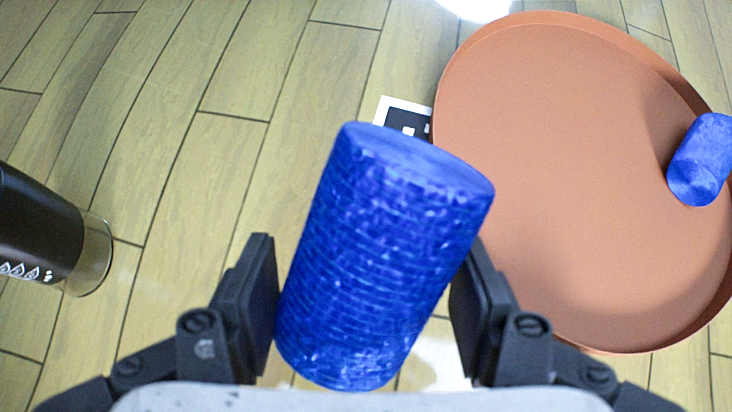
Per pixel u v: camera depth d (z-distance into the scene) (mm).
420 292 112
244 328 104
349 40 323
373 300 110
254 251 121
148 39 324
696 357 244
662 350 247
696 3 377
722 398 235
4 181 154
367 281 108
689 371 241
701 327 234
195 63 313
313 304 116
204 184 278
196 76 309
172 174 280
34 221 173
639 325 252
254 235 130
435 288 115
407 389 239
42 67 316
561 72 320
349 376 122
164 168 282
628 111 312
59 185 275
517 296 258
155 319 247
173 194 275
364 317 112
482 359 105
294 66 312
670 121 312
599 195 283
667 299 258
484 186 116
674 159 269
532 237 271
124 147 287
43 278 198
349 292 111
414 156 113
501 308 100
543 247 269
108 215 268
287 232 269
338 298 112
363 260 106
